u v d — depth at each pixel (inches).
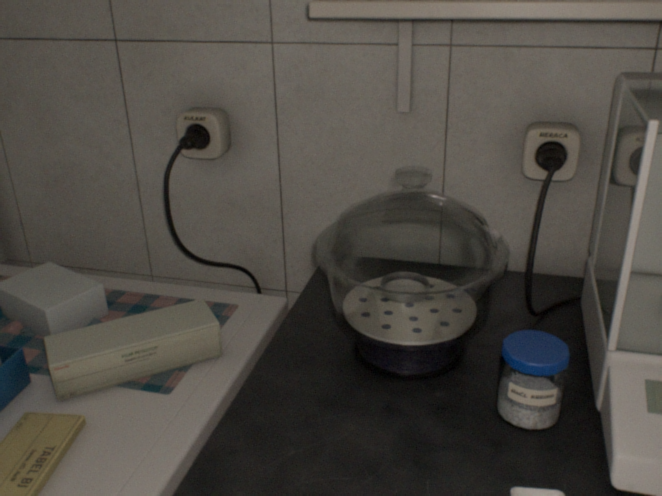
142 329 31.93
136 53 39.18
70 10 39.14
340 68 36.35
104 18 38.78
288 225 41.32
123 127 41.51
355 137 37.77
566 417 26.69
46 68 41.20
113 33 39.03
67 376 29.87
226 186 41.33
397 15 27.62
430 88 35.51
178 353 31.99
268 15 36.17
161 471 26.09
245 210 41.69
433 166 37.27
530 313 32.64
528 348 25.63
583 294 33.07
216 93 38.89
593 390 28.23
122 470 26.19
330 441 25.72
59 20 39.60
